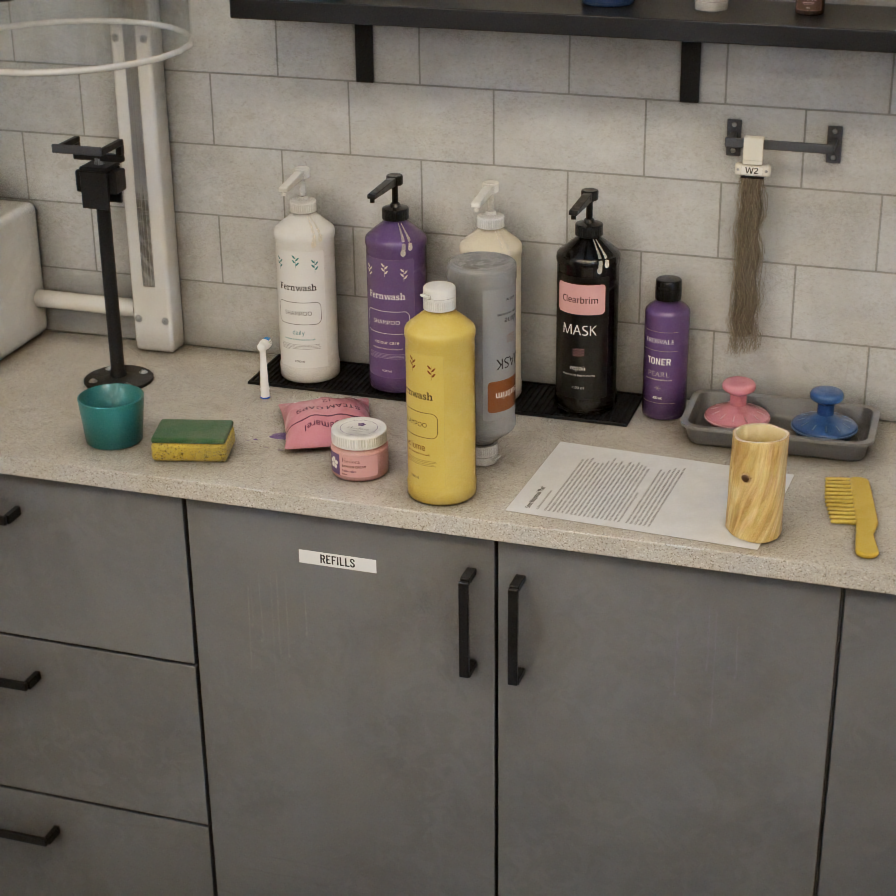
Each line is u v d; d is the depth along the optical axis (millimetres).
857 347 2297
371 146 2395
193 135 2470
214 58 2416
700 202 2286
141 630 2310
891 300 2259
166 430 2241
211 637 2280
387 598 2173
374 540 2146
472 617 2146
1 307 2527
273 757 2325
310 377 2445
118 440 2259
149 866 2470
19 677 2407
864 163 2202
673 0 2164
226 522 2203
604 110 2278
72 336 2644
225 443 2223
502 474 2187
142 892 2493
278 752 2319
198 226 2524
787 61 2182
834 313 2288
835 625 2002
